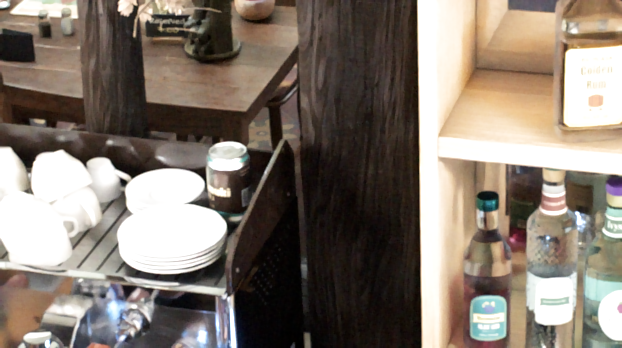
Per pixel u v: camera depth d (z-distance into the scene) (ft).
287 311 9.256
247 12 18.131
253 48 17.625
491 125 8.064
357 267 9.314
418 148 8.965
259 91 16.737
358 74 8.797
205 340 8.511
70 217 8.885
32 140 9.509
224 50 17.382
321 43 8.777
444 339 8.590
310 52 8.817
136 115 9.442
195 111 16.530
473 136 7.974
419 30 7.769
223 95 16.689
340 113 8.927
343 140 8.993
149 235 8.729
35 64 17.479
